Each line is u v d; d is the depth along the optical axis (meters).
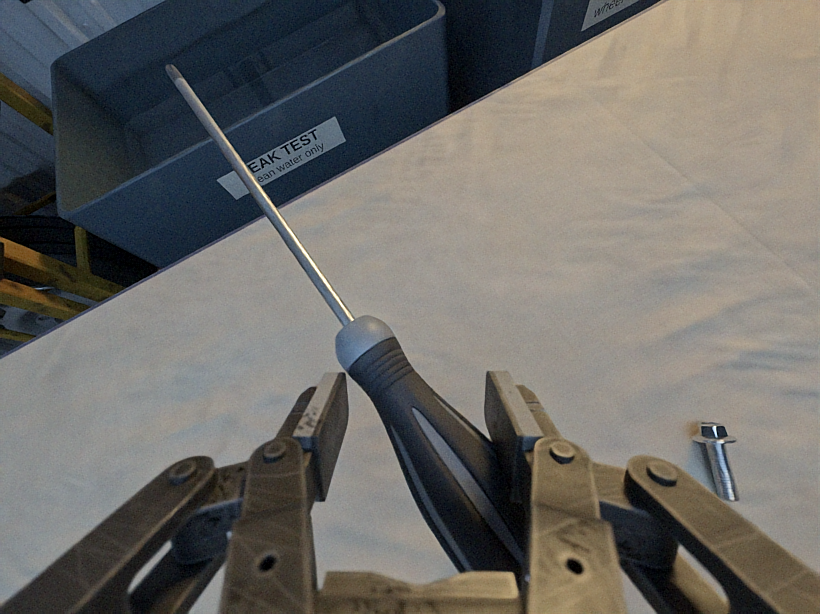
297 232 0.397
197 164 0.598
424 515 0.102
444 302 0.332
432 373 0.310
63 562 0.056
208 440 0.328
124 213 0.612
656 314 0.293
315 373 0.331
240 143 0.601
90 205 0.575
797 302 0.276
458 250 0.349
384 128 0.711
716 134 0.341
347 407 0.124
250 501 0.066
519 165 0.372
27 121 0.899
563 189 0.352
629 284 0.306
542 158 0.370
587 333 0.298
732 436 0.239
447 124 0.412
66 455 0.350
